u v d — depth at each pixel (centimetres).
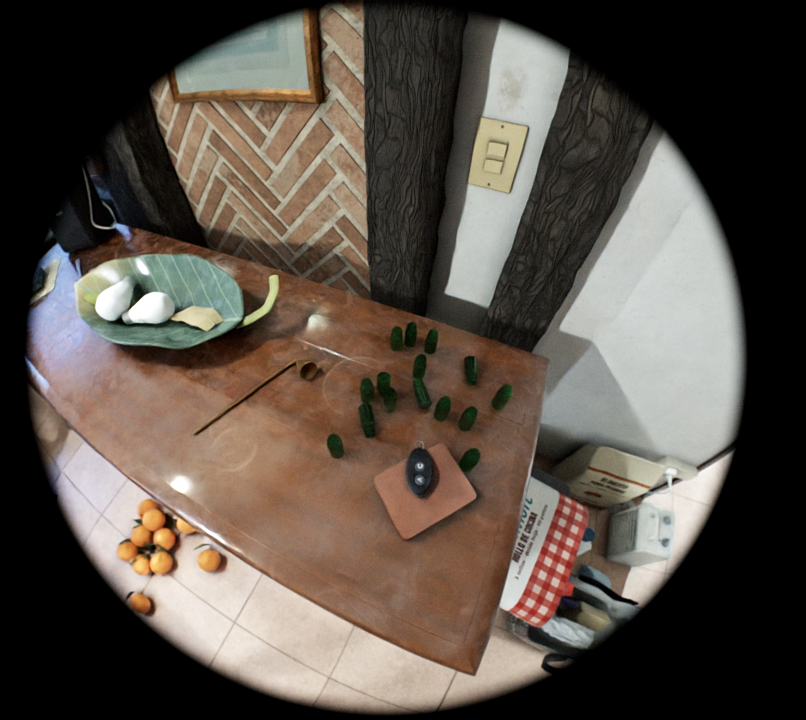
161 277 61.9
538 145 50.1
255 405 50.2
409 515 39.2
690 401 73.6
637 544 87.6
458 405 50.9
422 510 39.6
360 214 75.0
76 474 114.6
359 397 51.5
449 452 46.1
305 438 47.0
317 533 39.2
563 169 44.8
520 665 82.6
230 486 42.4
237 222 95.1
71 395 50.0
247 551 37.5
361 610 34.0
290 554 37.5
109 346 57.0
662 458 93.9
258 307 63.7
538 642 86.6
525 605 64.9
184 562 99.6
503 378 54.2
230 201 89.2
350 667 83.6
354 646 87.5
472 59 44.0
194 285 61.3
